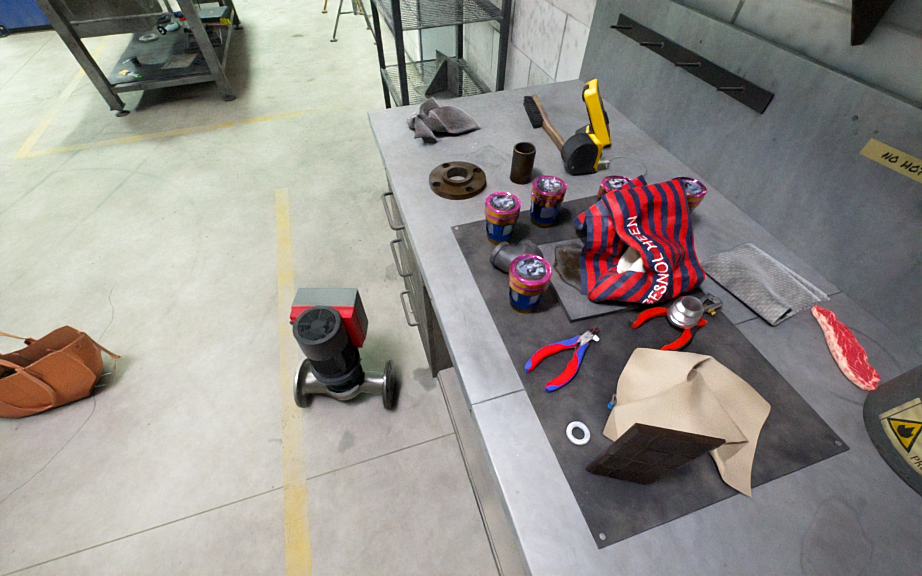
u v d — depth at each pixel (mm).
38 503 1269
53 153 2644
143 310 1771
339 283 1857
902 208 547
